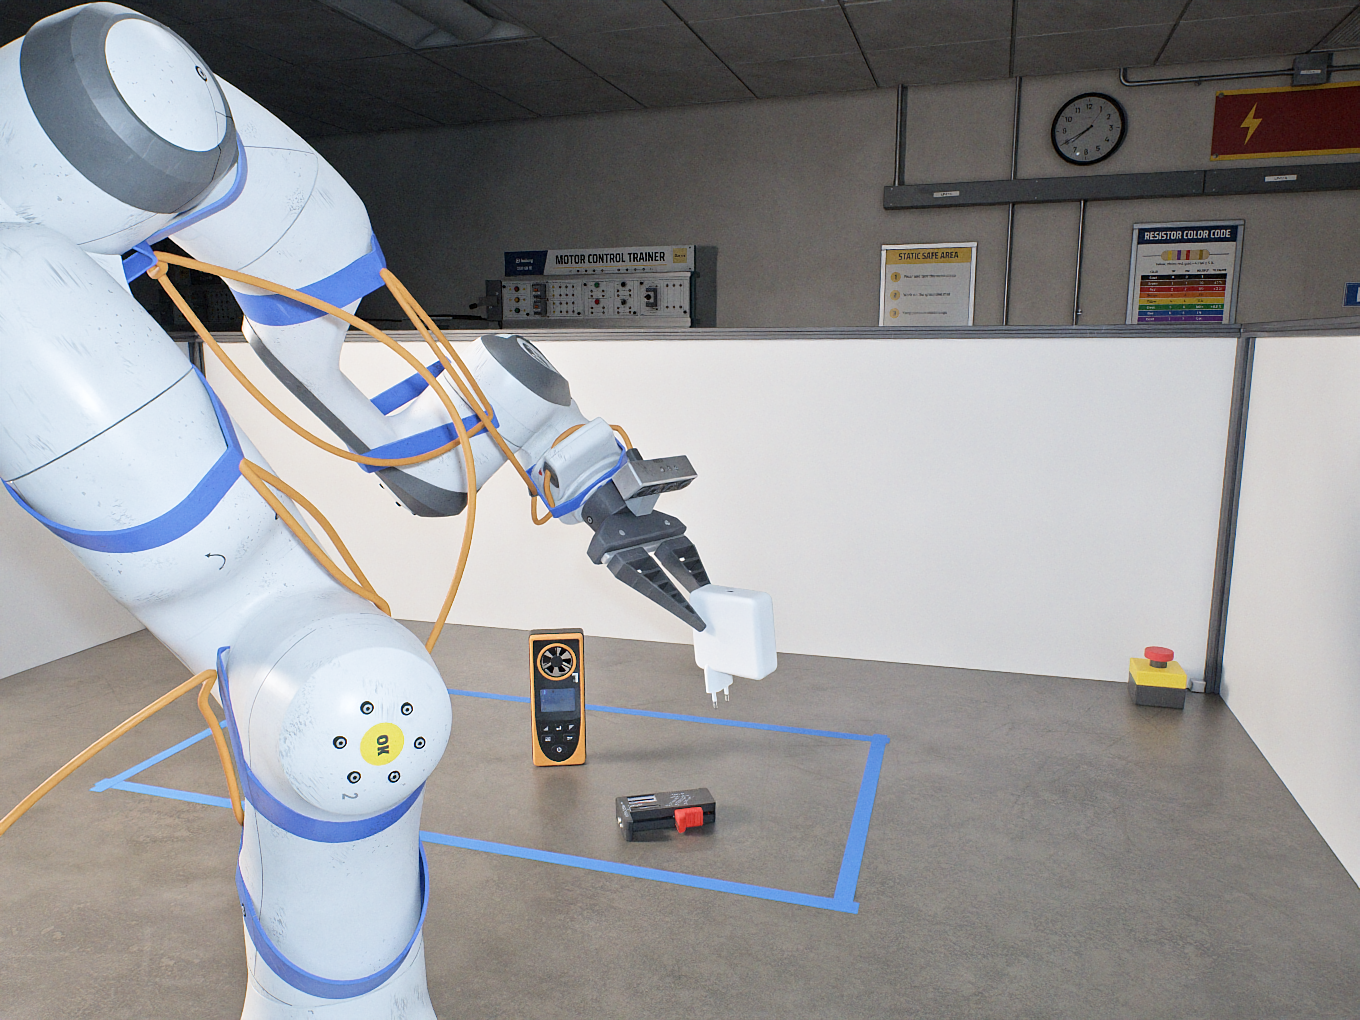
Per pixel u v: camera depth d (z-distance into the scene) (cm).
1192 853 103.2
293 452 193.0
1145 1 353.9
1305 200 429.8
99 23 46.5
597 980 82.9
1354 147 420.6
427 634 182.4
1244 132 432.0
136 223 51.6
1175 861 101.6
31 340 45.7
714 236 514.9
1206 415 145.4
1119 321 461.4
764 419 164.7
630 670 161.9
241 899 60.1
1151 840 105.9
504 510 181.8
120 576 50.8
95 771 124.0
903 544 161.6
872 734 135.0
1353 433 103.5
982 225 473.0
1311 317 436.7
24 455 47.2
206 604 56.9
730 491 168.6
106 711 144.4
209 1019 78.2
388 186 570.0
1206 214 442.7
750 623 81.6
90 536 48.2
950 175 473.6
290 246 64.1
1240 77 426.6
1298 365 121.7
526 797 116.6
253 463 52.4
